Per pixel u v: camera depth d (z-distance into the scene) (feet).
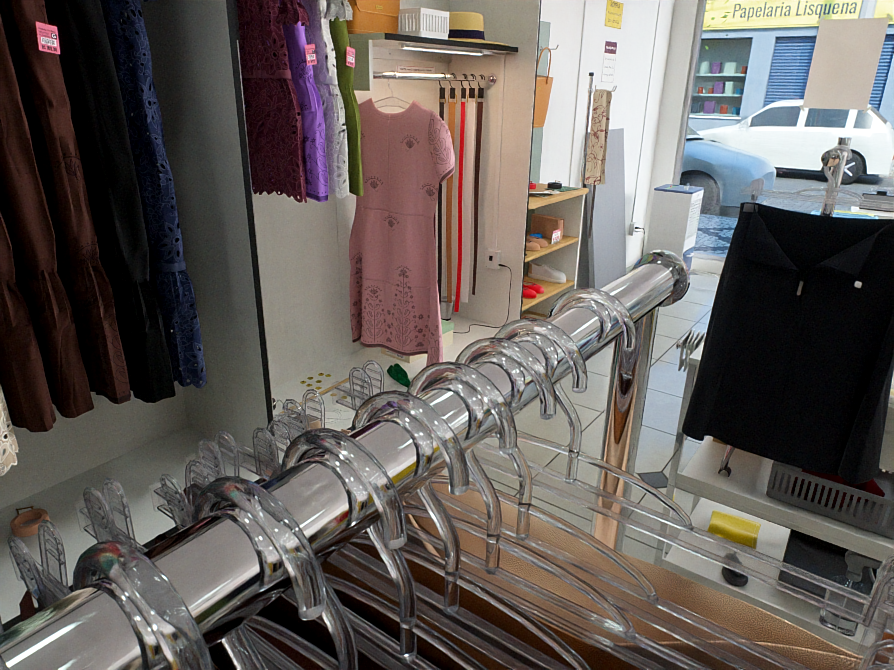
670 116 17.248
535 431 9.442
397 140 7.532
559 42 12.068
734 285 4.866
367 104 7.697
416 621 1.004
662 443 9.185
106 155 4.504
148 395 5.142
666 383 11.056
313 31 5.884
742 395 5.153
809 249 4.573
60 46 4.420
